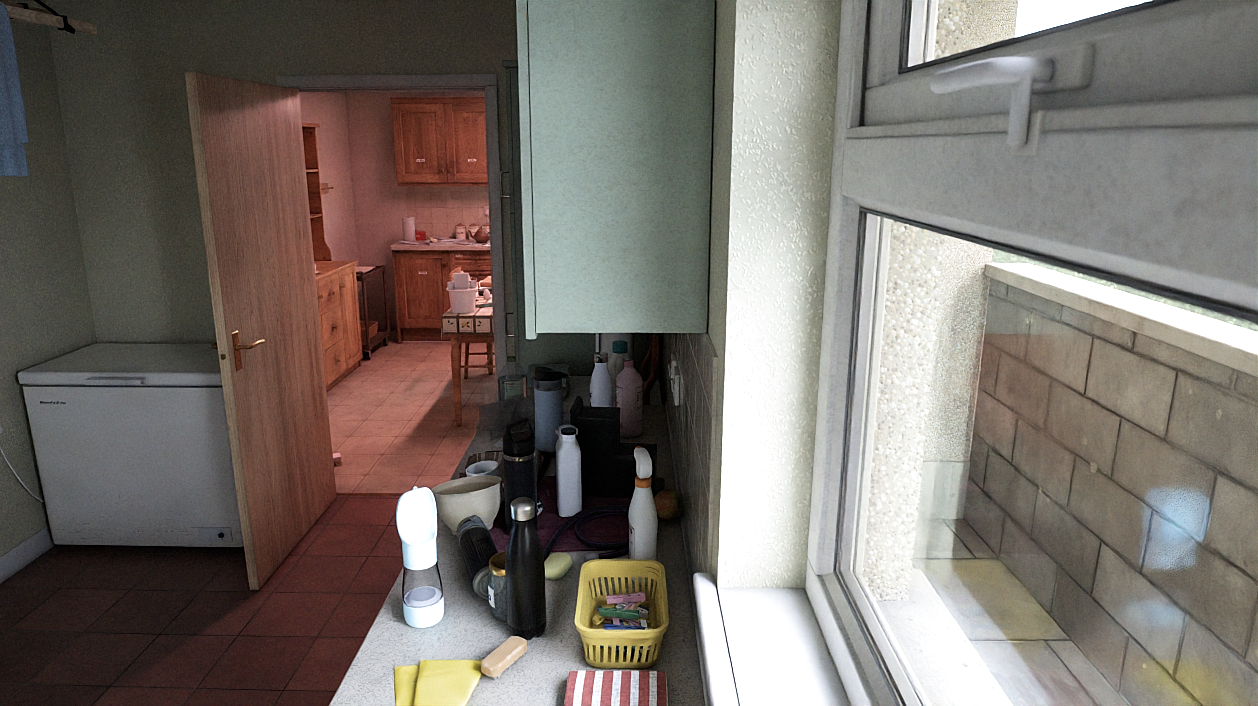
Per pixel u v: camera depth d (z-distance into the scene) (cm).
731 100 107.0
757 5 102.0
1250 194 33.8
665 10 125.6
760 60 103.7
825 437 110.1
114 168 367.9
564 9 125.7
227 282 295.2
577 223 133.9
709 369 129.4
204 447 336.6
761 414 115.6
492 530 182.2
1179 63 41.3
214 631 293.8
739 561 121.4
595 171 131.8
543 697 127.2
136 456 337.9
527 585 138.5
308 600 314.9
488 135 361.9
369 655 137.5
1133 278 45.7
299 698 258.2
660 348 356.2
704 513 137.2
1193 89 40.2
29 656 277.3
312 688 263.1
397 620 147.9
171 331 387.0
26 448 341.5
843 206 102.2
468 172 718.4
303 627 297.0
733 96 104.9
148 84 358.5
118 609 307.1
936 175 69.8
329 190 695.0
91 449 337.4
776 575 121.9
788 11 102.1
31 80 342.8
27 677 266.0
